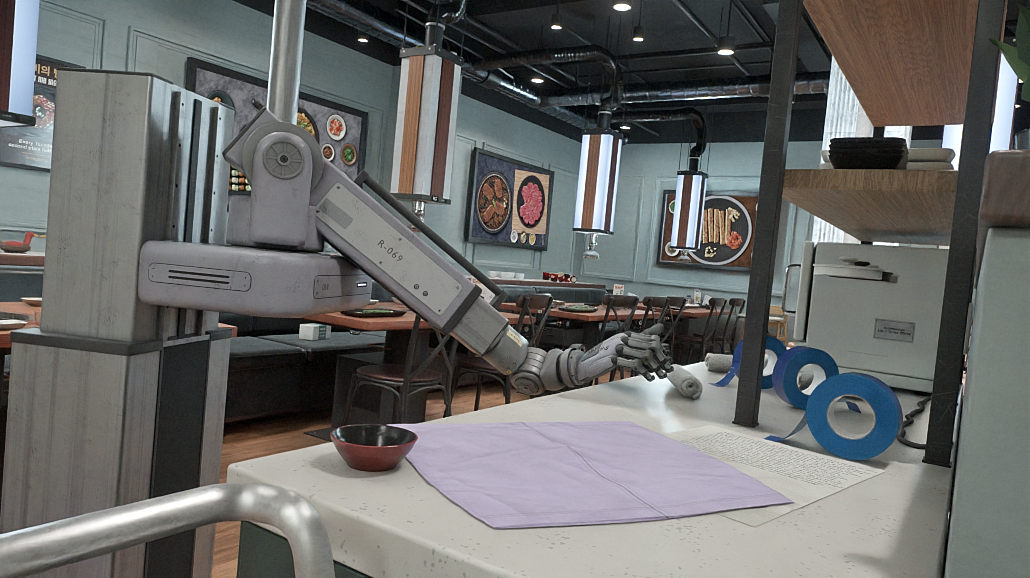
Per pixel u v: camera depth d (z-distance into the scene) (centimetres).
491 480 58.4
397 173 397.4
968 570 29.2
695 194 747.0
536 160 826.3
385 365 374.9
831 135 415.9
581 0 519.4
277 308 94.6
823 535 53.4
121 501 97.9
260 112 100.6
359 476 57.0
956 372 78.6
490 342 115.8
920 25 104.6
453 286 112.0
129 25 430.6
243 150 98.3
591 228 572.1
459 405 507.4
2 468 237.8
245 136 100.1
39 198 399.1
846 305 141.0
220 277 94.2
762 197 90.6
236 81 486.9
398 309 406.1
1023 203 27.4
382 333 509.0
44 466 98.4
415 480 57.3
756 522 54.7
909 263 135.0
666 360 111.0
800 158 777.6
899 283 135.9
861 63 124.5
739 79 587.2
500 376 586.1
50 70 396.6
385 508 50.5
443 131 395.5
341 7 475.1
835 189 88.3
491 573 42.5
